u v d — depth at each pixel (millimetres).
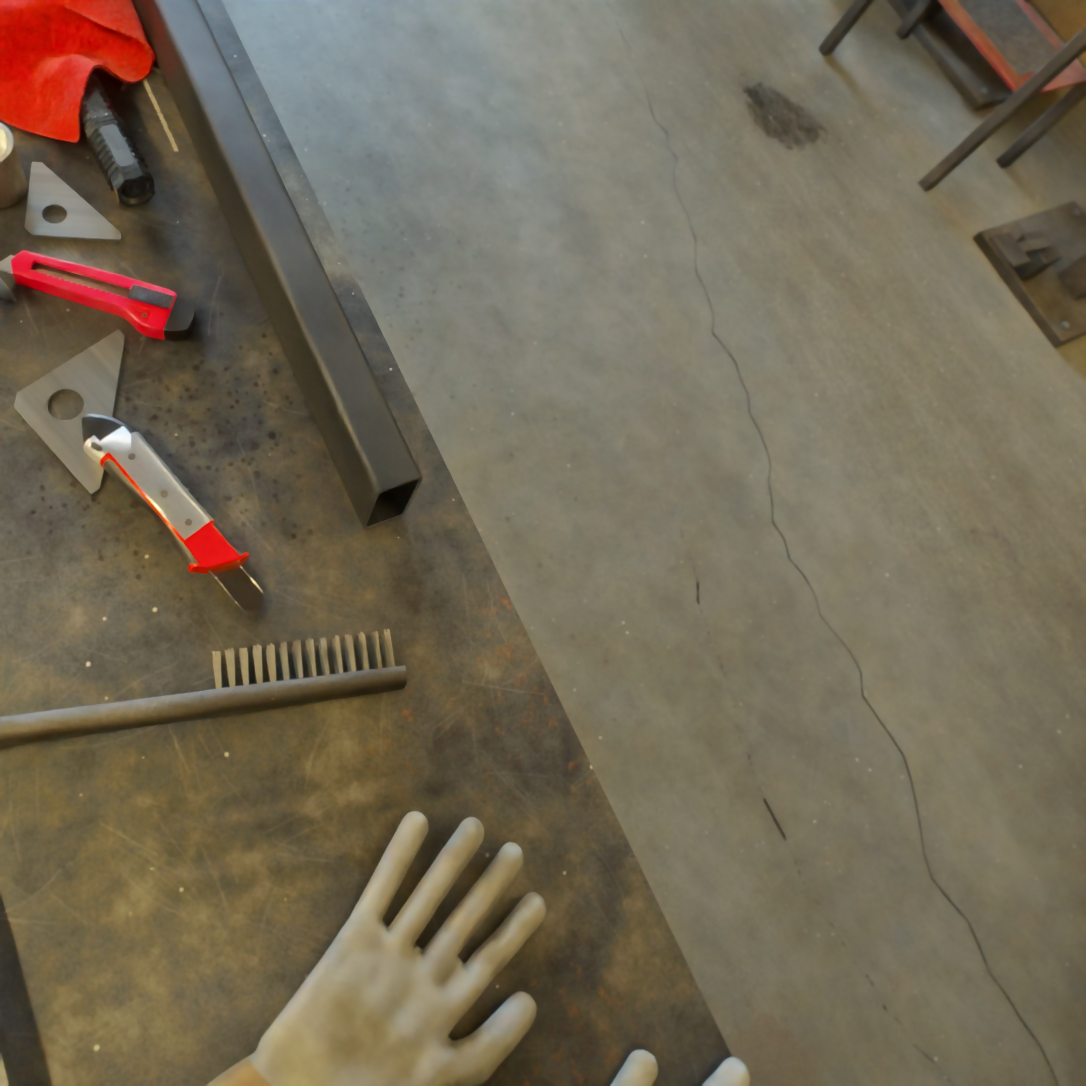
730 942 1524
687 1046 547
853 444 2007
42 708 552
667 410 1943
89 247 691
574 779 599
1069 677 1873
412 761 583
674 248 2137
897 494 1975
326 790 566
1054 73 2040
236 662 587
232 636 593
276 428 660
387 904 538
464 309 1943
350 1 2255
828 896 1589
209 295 694
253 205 643
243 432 654
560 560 1748
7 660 559
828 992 1523
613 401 1924
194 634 588
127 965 507
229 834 545
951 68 2599
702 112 2349
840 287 2194
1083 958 1636
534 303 1988
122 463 605
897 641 1826
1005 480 2053
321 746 576
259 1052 497
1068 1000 1599
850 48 2585
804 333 2111
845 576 1863
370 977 516
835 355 2102
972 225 2382
